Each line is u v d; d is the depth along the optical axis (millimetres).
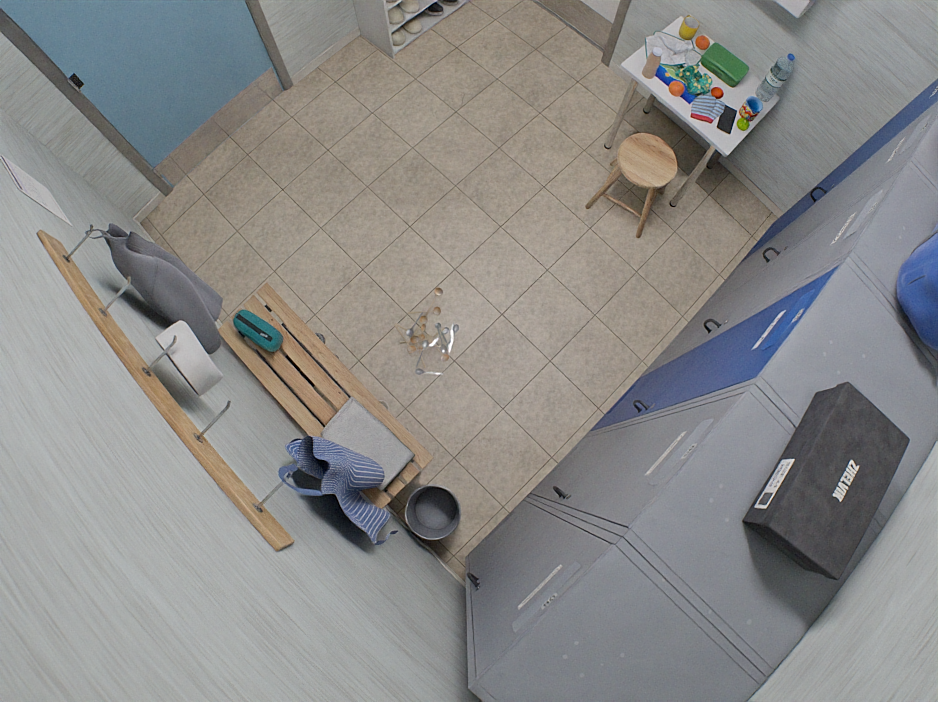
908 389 1116
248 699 625
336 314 2999
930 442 1093
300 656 839
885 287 1160
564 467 2507
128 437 950
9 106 1876
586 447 2448
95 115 2285
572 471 2232
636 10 2735
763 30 2219
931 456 1080
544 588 1201
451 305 3008
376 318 2995
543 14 3364
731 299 2258
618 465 1622
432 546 2787
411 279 3033
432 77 3266
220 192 3132
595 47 3317
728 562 1054
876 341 1136
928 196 1208
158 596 652
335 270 3043
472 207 3108
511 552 1866
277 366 2493
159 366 1451
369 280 3033
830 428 983
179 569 754
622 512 1200
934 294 987
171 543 795
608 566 1055
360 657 1027
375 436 2378
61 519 591
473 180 3138
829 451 975
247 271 3044
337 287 3026
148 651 544
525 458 2867
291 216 3101
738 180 3153
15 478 563
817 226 1767
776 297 1543
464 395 2924
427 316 2997
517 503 2826
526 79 3265
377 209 3106
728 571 1050
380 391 2927
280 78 3128
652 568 1054
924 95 1615
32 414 701
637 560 1057
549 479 2588
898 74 1826
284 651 812
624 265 3050
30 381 760
